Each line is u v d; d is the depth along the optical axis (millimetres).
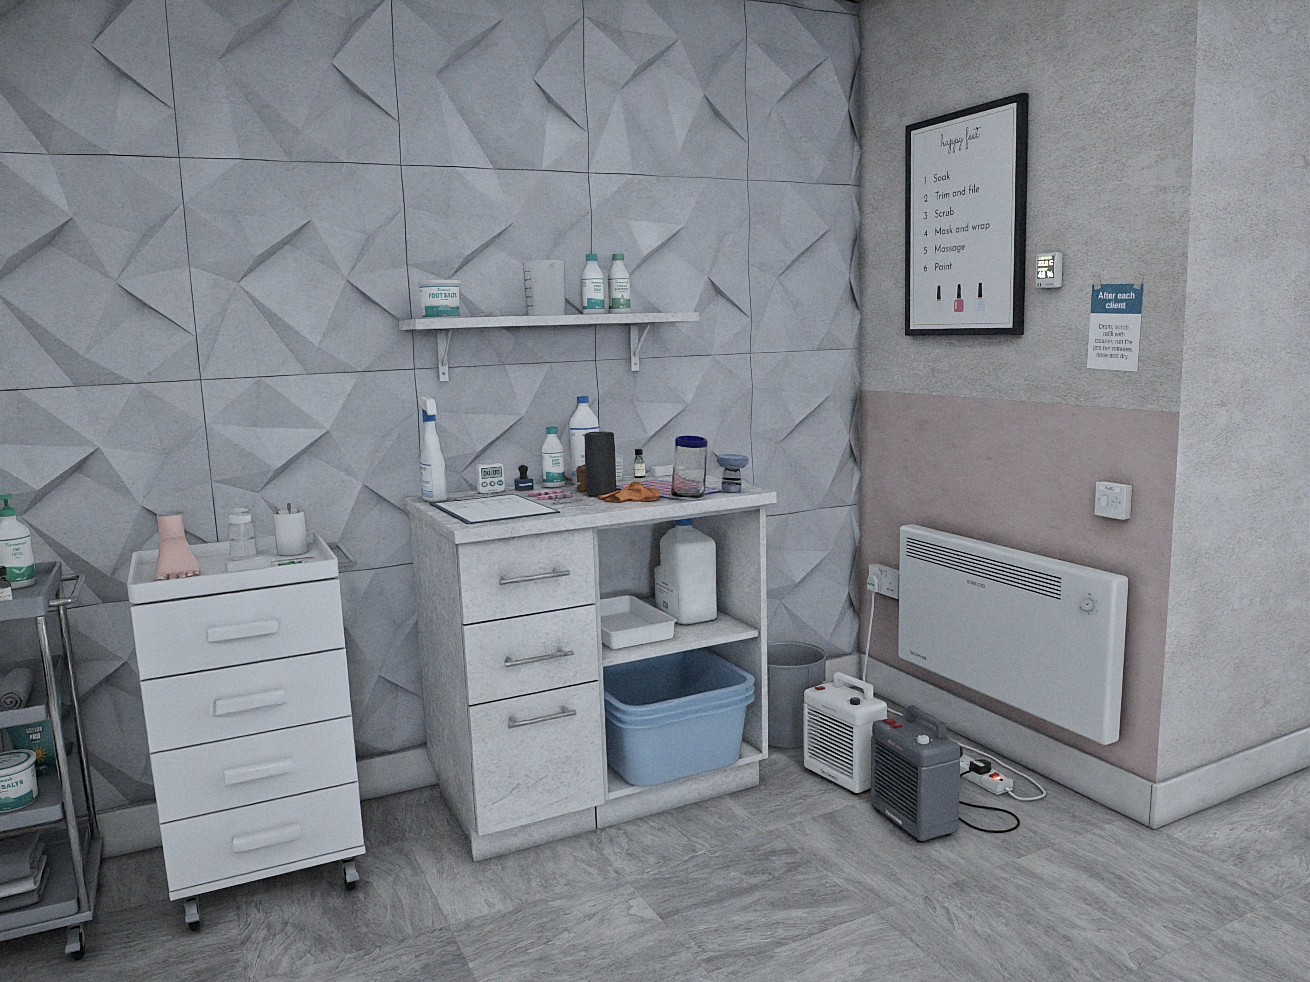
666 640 2541
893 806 2474
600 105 2750
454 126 2578
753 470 3144
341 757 2184
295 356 2482
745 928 2067
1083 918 2053
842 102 3084
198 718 2034
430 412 2482
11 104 2133
